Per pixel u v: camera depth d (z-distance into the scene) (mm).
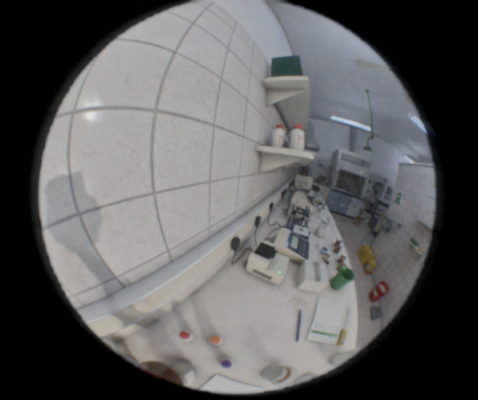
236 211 478
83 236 56
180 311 229
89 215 71
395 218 626
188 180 237
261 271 405
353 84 798
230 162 351
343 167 2869
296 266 480
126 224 133
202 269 285
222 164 321
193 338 135
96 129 56
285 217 1019
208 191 302
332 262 464
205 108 209
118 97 62
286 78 296
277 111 625
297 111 578
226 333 183
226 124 284
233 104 277
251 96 336
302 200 1168
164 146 167
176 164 201
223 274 430
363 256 1116
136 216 150
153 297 141
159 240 199
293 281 393
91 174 69
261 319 237
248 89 309
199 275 278
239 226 440
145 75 75
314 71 1119
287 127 969
